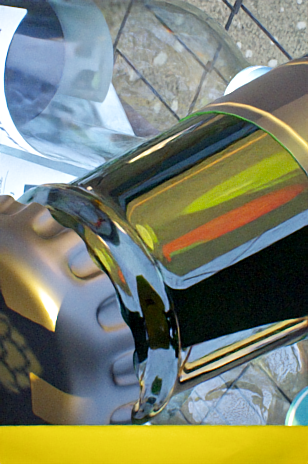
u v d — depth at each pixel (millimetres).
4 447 69
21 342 120
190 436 70
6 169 577
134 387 118
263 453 68
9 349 122
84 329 115
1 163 581
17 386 123
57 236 119
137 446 69
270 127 140
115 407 118
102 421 118
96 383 116
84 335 115
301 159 138
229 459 67
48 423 121
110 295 117
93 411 117
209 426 71
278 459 67
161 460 67
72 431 70
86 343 115
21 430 70
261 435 70
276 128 140
